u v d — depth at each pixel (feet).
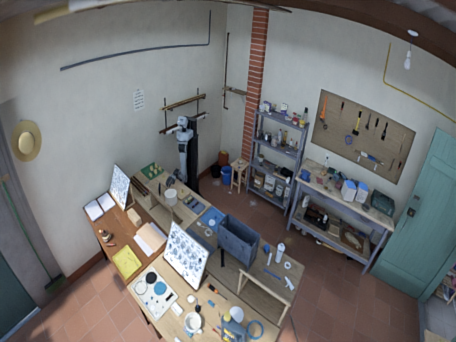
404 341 5.487
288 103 10.175
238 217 11.006
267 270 5.579
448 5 0.942
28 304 4.624
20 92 3.469
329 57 8.101
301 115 9.955
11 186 3.740
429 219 5.782
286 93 10.054
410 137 6.741
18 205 4.045
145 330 6.010
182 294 4.791
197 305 4.430
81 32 4.644
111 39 5.665
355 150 8.541
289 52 9.186
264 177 12.739
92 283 6.803
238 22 10.195
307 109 9.299
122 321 6.031
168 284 4.940
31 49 3.402
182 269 5.141
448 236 5.248
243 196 12.393
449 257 5.350
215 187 12.798
